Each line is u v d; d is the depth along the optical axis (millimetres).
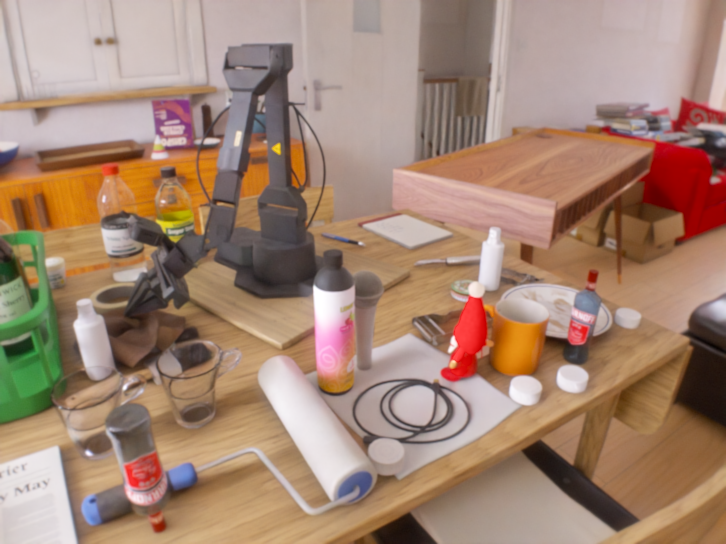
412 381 721
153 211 2052
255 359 787
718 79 4594
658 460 1529
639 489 1427
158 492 464
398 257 1157
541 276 1064
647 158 2383
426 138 4651
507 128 3548
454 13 5362
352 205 2892
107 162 1957
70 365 763
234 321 875
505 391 713
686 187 3025
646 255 2938
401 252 1184
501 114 3450
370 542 881
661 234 2885
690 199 3024
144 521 508
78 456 589
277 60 797
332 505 500
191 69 2334
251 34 2418
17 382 709
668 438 1618
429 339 825
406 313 921
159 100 2097
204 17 2277
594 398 699
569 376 713
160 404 684
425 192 1737
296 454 604
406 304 952
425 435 633
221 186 787
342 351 672
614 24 3762
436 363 776
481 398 698
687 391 1685
